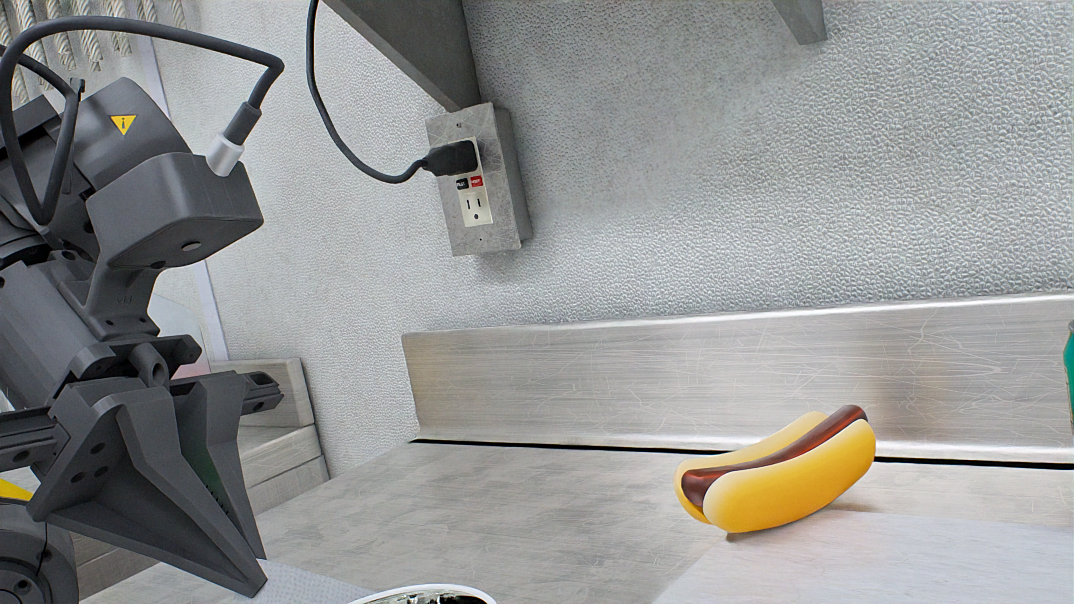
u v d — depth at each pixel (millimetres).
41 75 375
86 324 359
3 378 359
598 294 836
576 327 819
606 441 821
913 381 654
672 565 562
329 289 1055
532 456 826
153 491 355
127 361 370
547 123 828
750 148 721
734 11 704
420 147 924
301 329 1102
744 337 724
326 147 1005
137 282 372
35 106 383
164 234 336
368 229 995
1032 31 592
